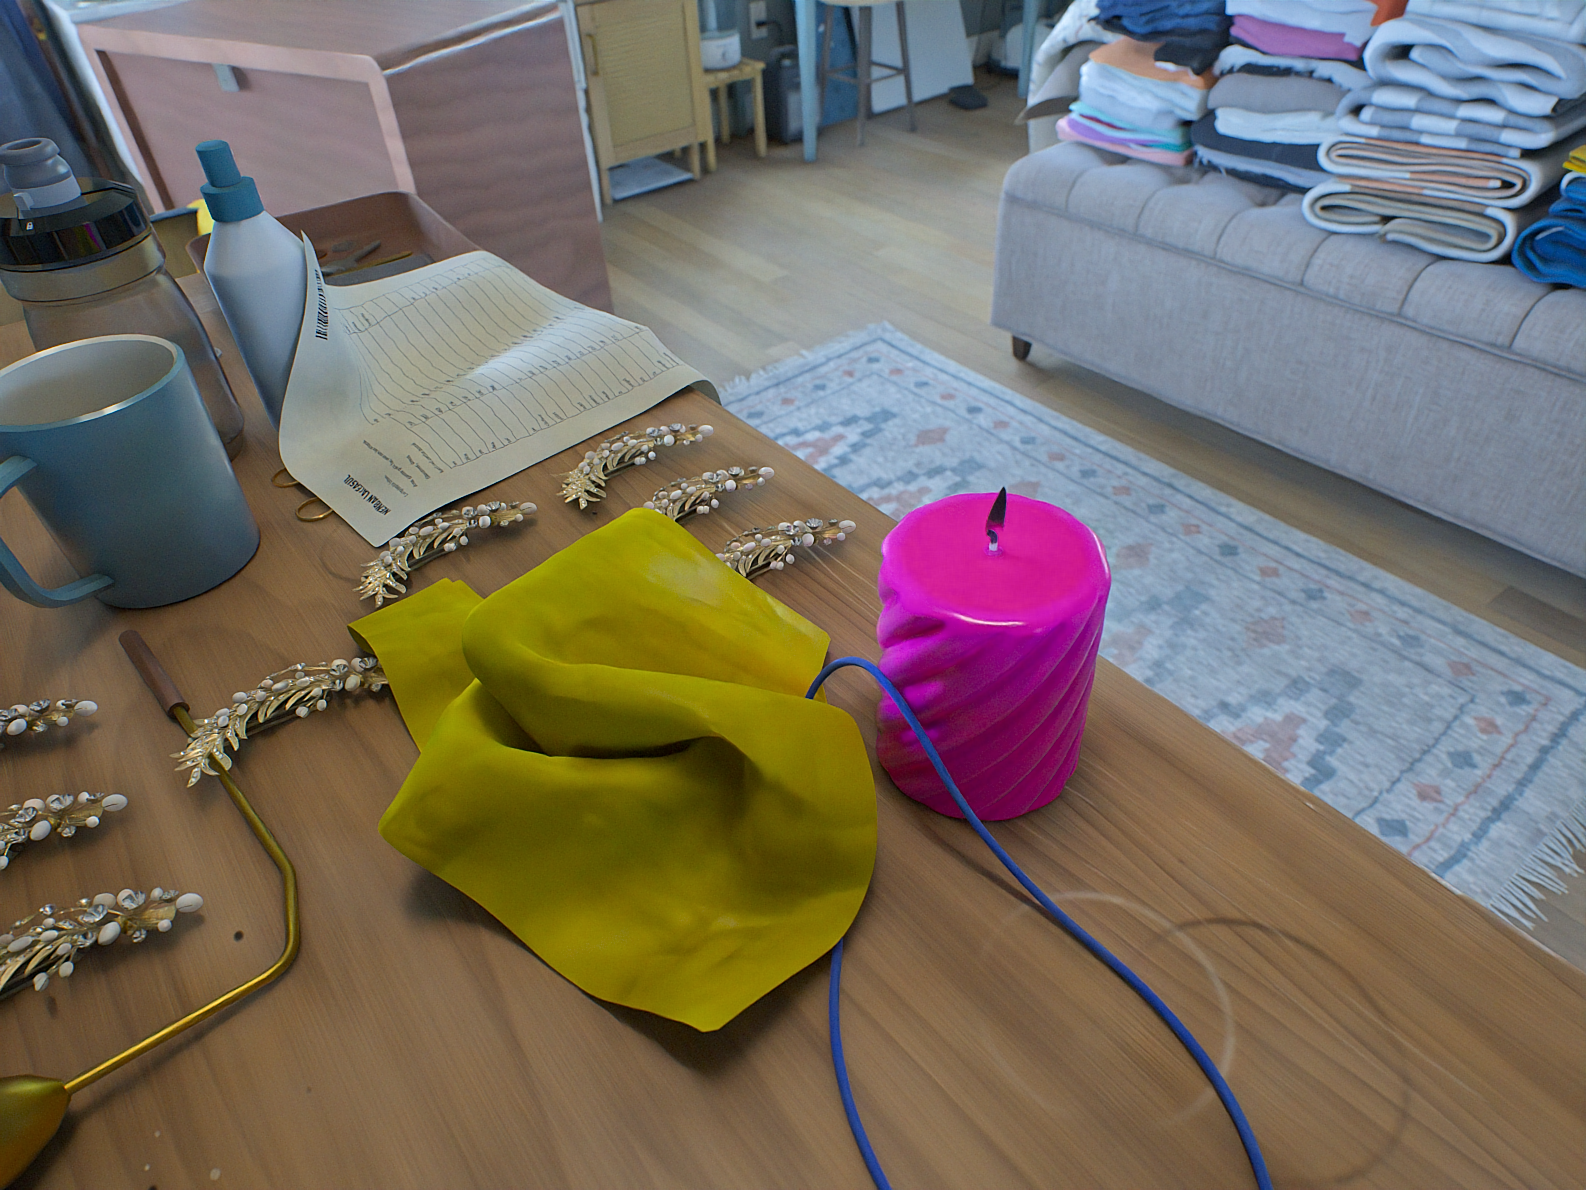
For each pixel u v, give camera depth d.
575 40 2.855
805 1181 0.267
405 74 1.621
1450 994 0.298
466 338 0.629
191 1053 0.301
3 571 0.401
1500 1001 0.295
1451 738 1.466
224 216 0.498
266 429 0.579
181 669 0.429
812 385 2.332
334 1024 0.306
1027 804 0.348
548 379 0.568
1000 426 2.162
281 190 1.904
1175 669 1.595
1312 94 1.750
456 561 0.477
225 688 0.419
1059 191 2.042
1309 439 1.852
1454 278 1.582
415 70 1.635
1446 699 1.523
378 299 0.625
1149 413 2.185
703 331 2.580
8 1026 0.311
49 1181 0.276
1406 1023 0.292
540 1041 0.299
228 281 0.507
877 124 3.835
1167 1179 0.264
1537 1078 0.279
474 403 0.546
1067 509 1.928
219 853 0.356
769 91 3.614
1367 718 1.501
